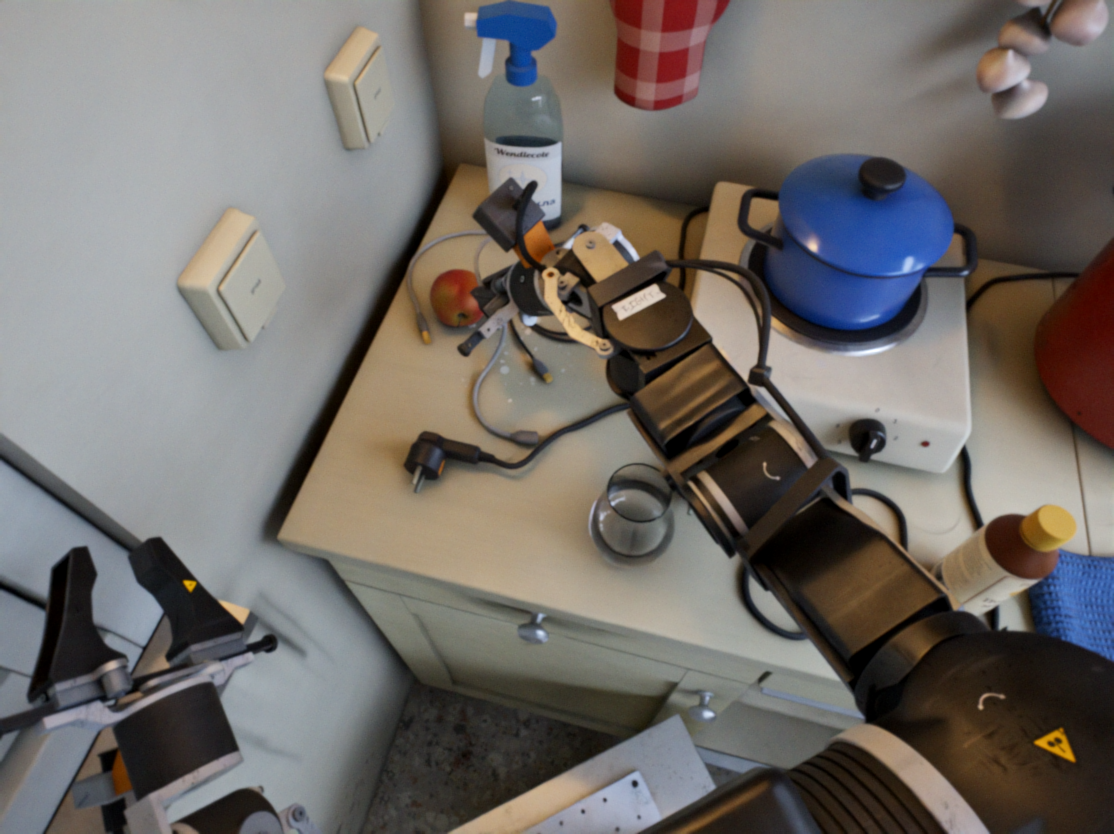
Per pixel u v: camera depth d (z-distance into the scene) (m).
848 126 0.794
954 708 0.292
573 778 0.930
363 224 0.781
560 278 0.567
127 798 0.564
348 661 1.035
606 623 0.655
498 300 0.661
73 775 0.557
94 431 0.466
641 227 0.910
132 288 0.472
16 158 0.373
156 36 0.446
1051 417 0.772
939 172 0.813
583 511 0.706
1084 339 0.701
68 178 0.406
